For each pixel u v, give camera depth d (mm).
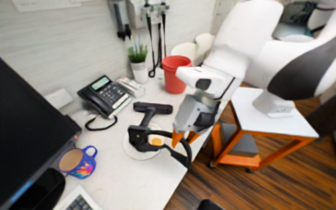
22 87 303
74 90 610
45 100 350
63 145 407
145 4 610
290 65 179
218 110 268
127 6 623
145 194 387
